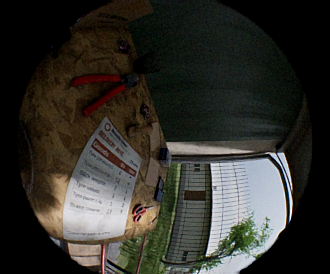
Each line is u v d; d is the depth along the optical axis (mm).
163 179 595
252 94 343
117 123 216
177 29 202
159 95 523
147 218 331
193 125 657
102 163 165
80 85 99
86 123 129
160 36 247
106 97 157
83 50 65
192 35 220
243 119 496
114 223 153
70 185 83
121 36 144
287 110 217
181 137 771
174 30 209
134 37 247
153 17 145
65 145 87
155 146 456
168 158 535
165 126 715
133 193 265
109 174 181
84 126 125
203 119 593
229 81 361
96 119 152
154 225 394
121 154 229
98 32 63
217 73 352
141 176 326
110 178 182
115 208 175
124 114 242
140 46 299
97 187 141
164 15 133
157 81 465
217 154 997
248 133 574
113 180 191
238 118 505
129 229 200
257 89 305
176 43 276
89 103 130
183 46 284
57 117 68
